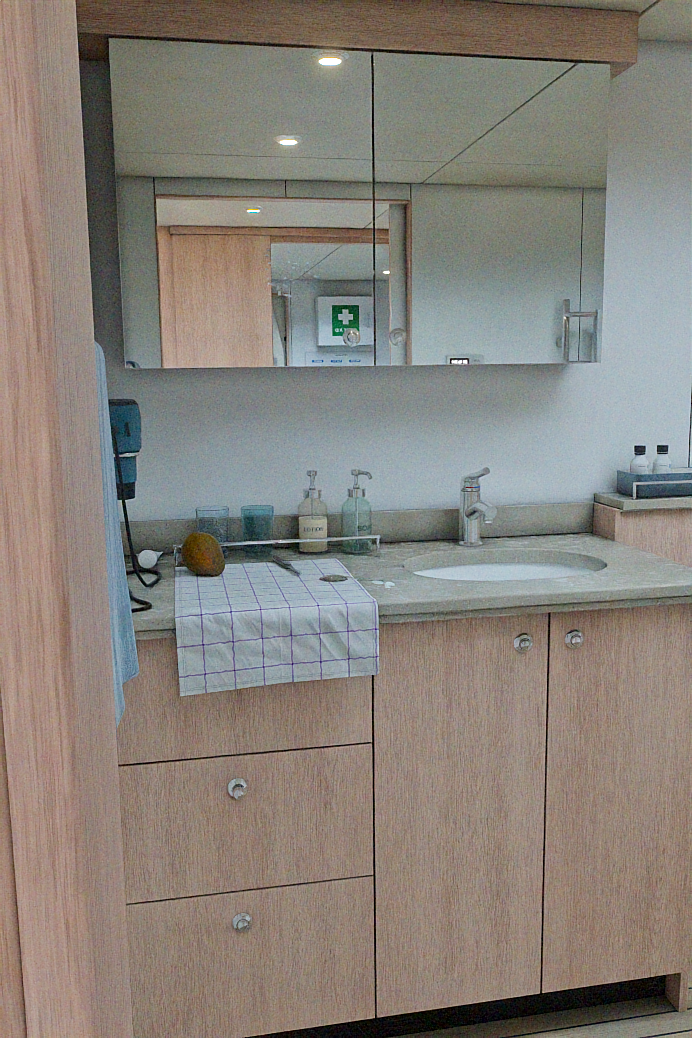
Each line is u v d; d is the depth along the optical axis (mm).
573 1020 1718
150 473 1866
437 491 1989
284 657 1423
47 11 99
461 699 1529
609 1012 1738
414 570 1808
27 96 88
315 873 1526
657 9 1761
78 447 112
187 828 1471
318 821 1513
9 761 98
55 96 103
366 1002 1581
